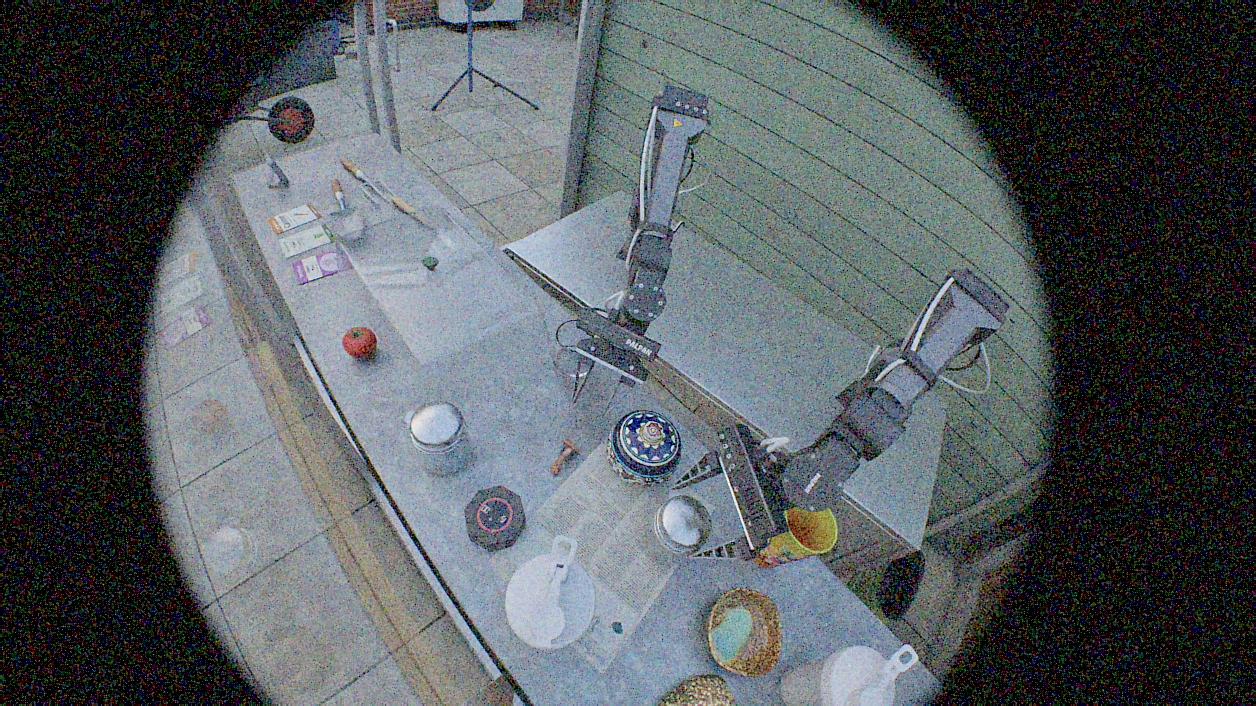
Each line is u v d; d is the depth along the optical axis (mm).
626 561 573
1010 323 1023
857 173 1178
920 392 418
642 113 1656
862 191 1194
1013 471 1173
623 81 1639
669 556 535
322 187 970
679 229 1116
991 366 1119
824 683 405
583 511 605
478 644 1100
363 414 633
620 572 562
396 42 1079
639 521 610
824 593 589
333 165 1038
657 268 609
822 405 821
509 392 706
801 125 1230
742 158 1441
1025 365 1028
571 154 1968
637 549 585
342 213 904
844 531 1537
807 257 1444
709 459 526
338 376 664
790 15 1063
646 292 555
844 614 573
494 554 548
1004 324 1039
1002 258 968
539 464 637
